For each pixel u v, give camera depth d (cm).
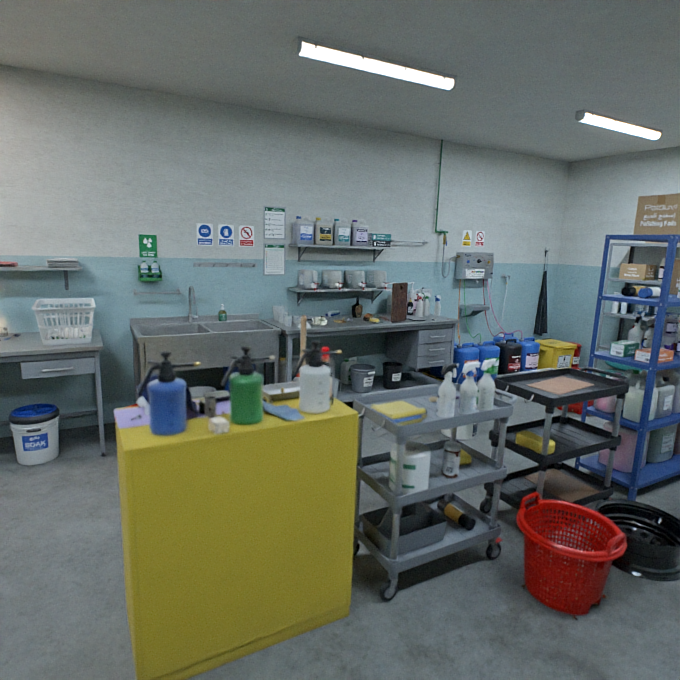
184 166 427.2
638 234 325.2
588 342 655.2
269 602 196.1
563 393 282.2
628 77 338.2
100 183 398.5
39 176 377.7
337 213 507.5
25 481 328.2
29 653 193.7
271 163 464.2
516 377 303.5
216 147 437.3
